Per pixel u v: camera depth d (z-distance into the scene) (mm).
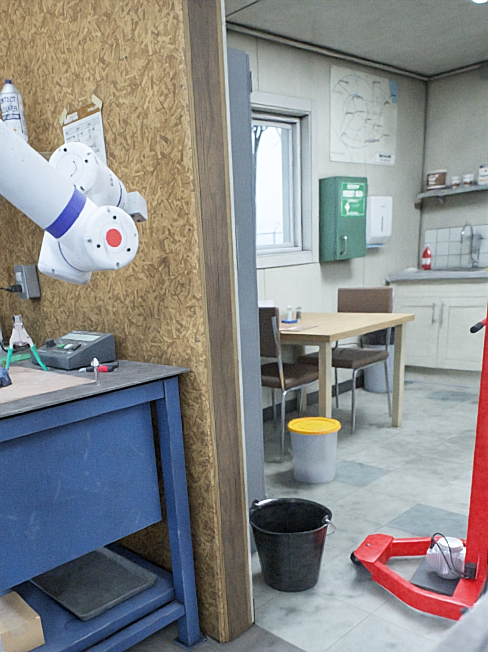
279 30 3473
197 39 1328
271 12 3195
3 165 856
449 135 4758
